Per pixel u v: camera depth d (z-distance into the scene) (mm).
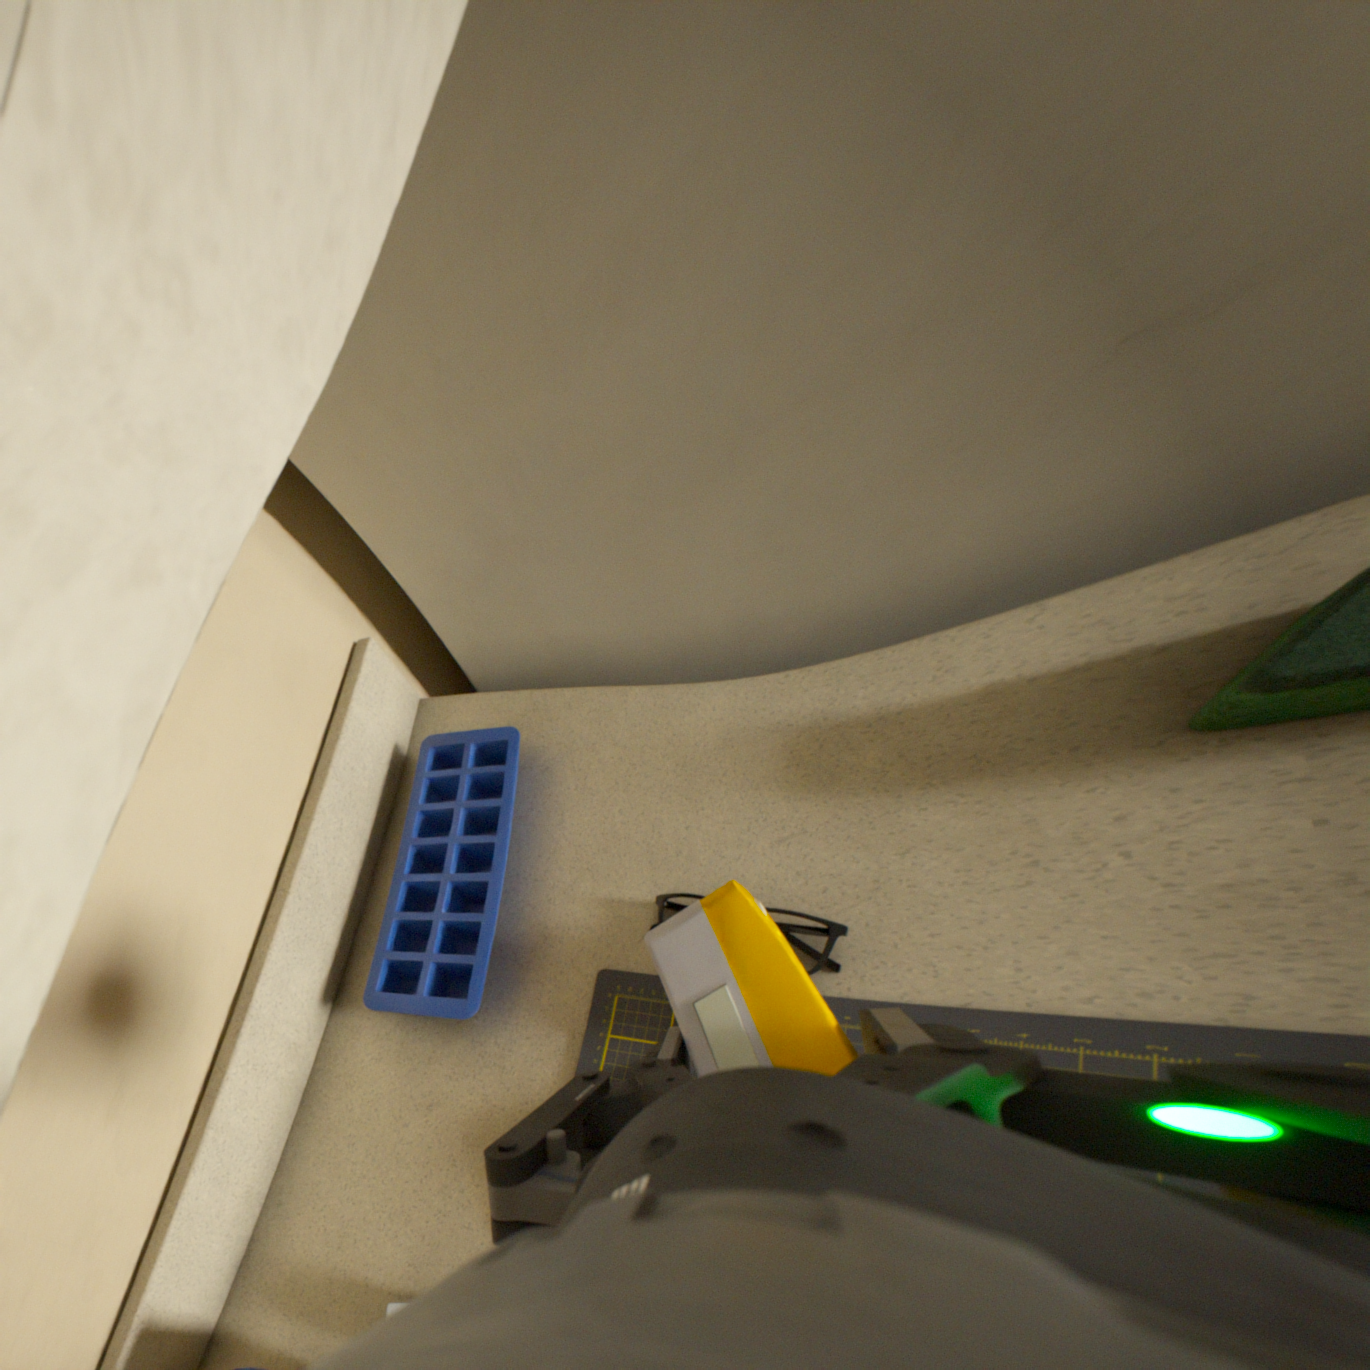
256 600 566
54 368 90
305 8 118
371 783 652
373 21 132
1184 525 362
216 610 538
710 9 265
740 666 470
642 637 497
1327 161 287
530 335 330
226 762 562
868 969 337
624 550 425
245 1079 579
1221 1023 280
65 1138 500
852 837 364
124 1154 537
